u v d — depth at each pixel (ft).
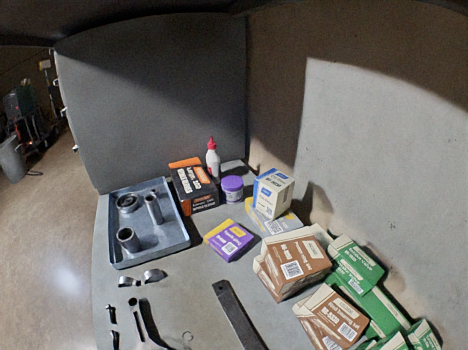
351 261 1.074
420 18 0.427
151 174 2.507
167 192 2.363
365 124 1.145
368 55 0.911
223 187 2.093
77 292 1.749
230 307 1.224
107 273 1.411
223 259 1.609
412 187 0.884
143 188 2.405
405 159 0.904
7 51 7.405
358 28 0.872
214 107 2.381
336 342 0.803
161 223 1.929
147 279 1.416
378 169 1.132
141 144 2.233
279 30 1.587
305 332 1.026
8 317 0.896
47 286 1.667
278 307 1.223
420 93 0.675
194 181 2.166
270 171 1.801
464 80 0.352
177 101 2.146
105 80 1.648
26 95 4.286
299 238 1.302
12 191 3.450
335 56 1.166
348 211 1.490
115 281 1.359
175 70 1.933
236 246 1.621
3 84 9.120
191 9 1.791
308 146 1.799
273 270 1.180
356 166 1.321
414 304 0.804
